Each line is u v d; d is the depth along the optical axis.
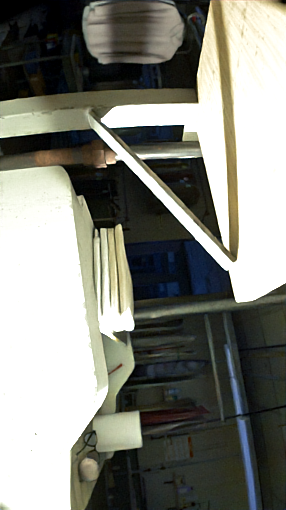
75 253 0.344
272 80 0.131
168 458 3.457
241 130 0.179
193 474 3.396
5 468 0.249
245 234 0.192
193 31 1.842
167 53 1.958
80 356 0.299
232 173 0.205
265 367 3.138
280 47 0.117
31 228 0.354
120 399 3.244
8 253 0.339
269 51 0.128
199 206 3.818
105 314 0.506
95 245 0.552
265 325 3.096
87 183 3.297
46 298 0.321
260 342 3.256
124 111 0.270
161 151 0.336
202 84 0.250
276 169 0.142
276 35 0.117
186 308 1.419
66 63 2.228
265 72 0.136
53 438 0.265
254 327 3.405
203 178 4.007
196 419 1.678
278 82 0.126
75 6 3.043
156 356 1.674
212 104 0.230
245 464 2.766
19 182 0.380
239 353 4.018
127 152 0.246
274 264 0.155
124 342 1.266
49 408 0.276
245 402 2.929
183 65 5.089
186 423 1.607
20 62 2.122
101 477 3.315
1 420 0.267
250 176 0.175
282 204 0.140
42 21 3.500
